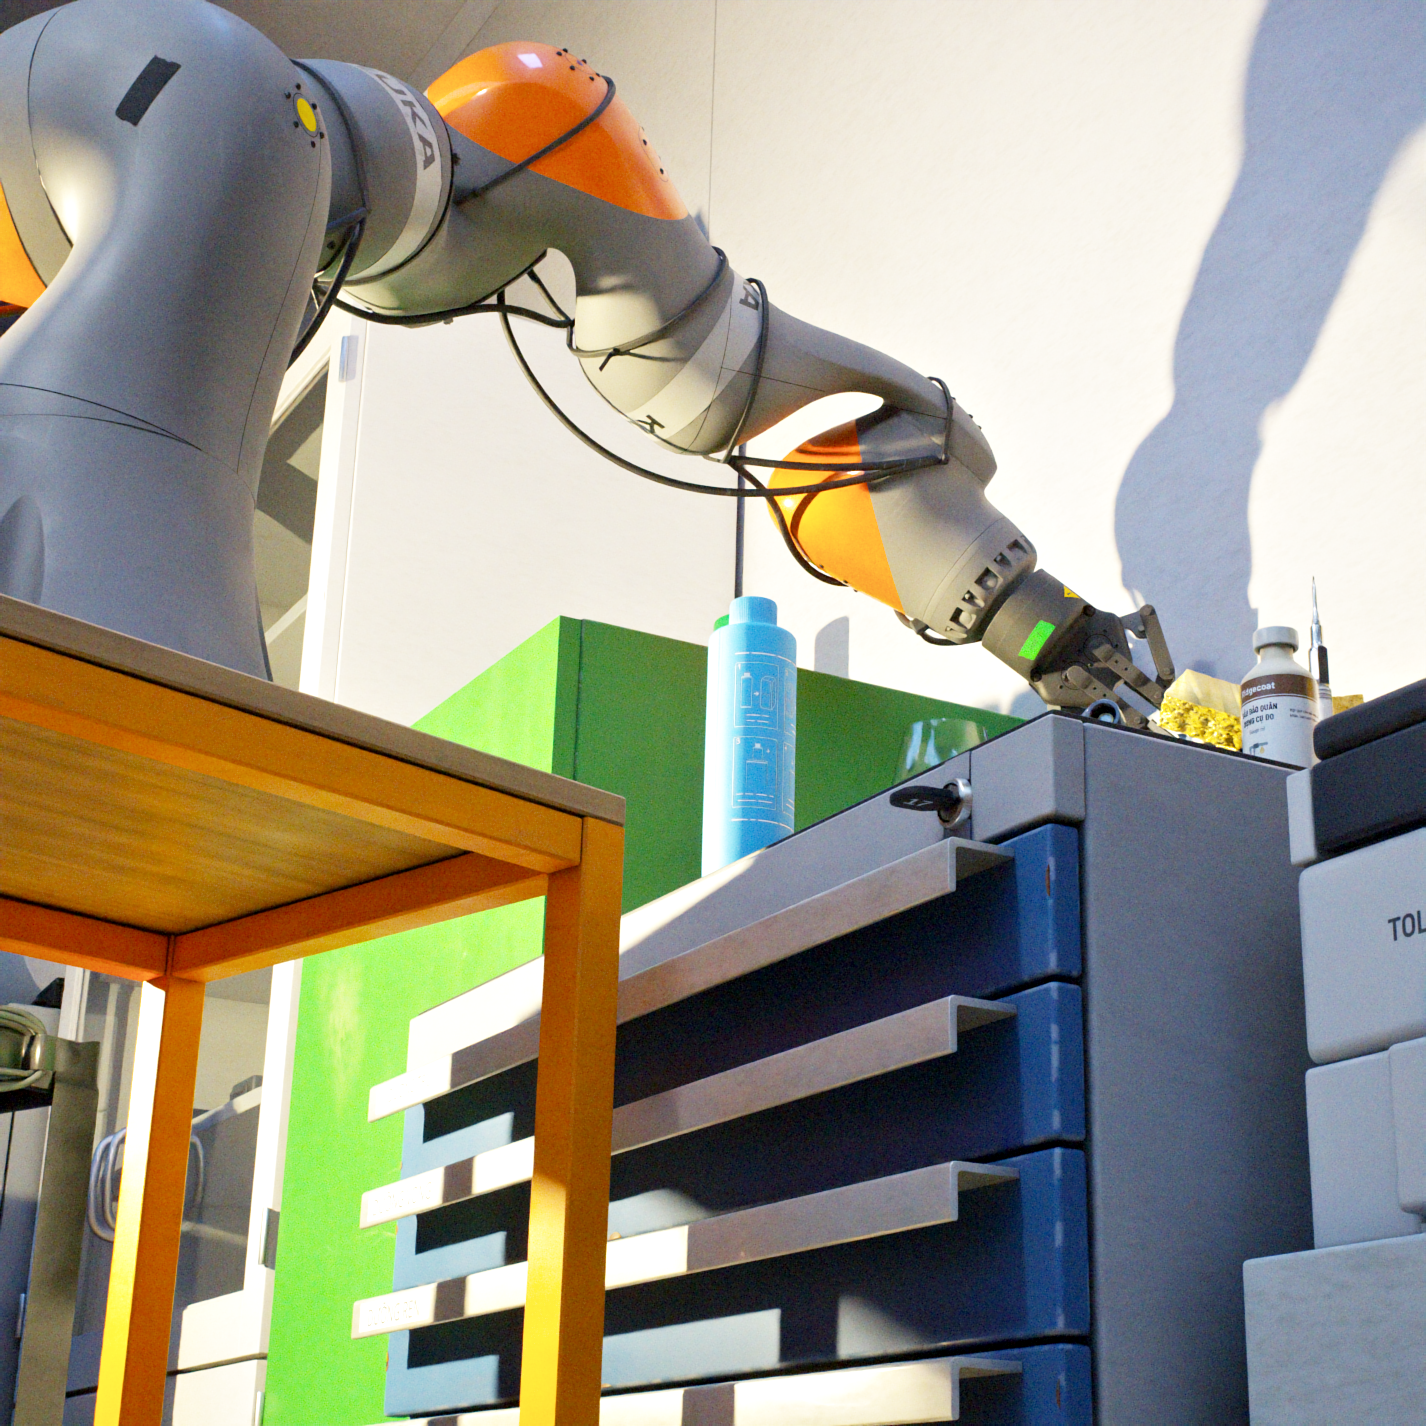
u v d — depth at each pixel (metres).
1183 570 1.905
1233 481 1.870
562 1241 1.122
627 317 1.708
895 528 1.798
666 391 1.731
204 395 1.218
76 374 1.188
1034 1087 0.983
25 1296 2.855
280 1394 2.022
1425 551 1.667
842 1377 1.005
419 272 1.599
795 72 2.708
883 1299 1.051
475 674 2.389
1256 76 1.943
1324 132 1.853
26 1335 2.151
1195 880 1.036
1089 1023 0.989
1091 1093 0.979
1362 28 1.836
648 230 1.685
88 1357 2.567
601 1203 1.142
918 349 2.344
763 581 2.540
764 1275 1.144
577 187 1.658
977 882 1.048
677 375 1.723
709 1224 1.130
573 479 2.512
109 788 1.174
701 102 2.926
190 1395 2.235
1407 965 0.929
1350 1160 0.937
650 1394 1.150
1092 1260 0.958
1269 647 1.175
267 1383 2.056
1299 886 0.994
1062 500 2.074
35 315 1.210
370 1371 1.855
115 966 1.408
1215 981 1.025
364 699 2.322
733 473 2.615
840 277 2.517
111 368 1.193
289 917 1.354
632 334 1.713
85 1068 2.260
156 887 1.341
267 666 1.241
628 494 2.540
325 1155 2.036
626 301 1.702
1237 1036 1.022
